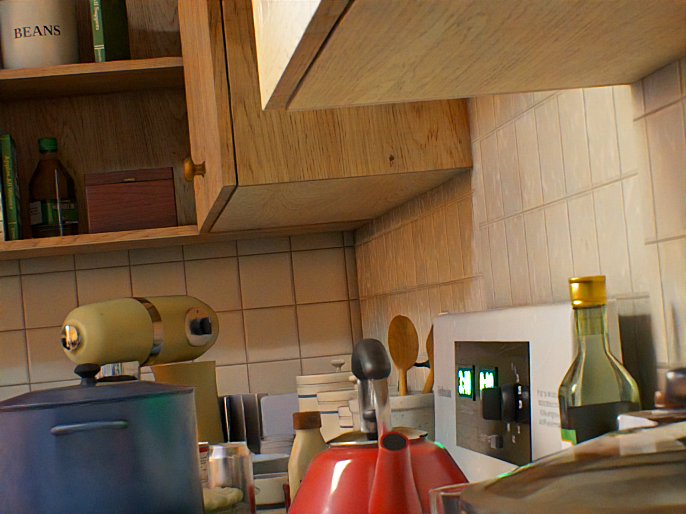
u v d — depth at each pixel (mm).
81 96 3667
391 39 1225
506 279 2223
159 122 3681
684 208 1485
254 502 2634
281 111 2348
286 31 1294
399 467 1640
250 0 2349
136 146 3675
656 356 1604
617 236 1697
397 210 3075
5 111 3650
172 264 3687
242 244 3703
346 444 1721
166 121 3683
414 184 2592
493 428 1948
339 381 3025
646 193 1590
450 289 2625
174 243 3605
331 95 1496
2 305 3649
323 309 3715
